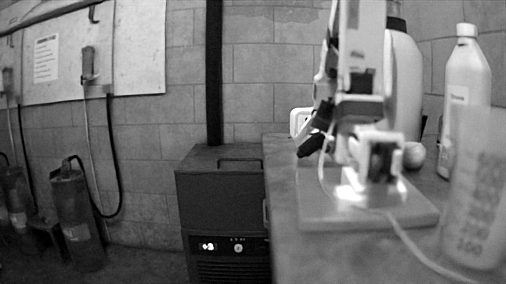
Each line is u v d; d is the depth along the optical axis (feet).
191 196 3.298
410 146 1.325
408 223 0.791
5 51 4.047
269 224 0.996
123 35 4.170
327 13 4.210
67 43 4.138
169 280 4.285
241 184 3.267
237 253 3.484
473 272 0.502
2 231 3.910
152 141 4.675
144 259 4.811
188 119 4.597
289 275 0.625
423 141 2.045
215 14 3.940
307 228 0.823
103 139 4.652
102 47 4.122
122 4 4.031
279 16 4.222
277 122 4.631
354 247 0.727
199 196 3.298
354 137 1.019
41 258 4.038
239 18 4.224
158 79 4.373
